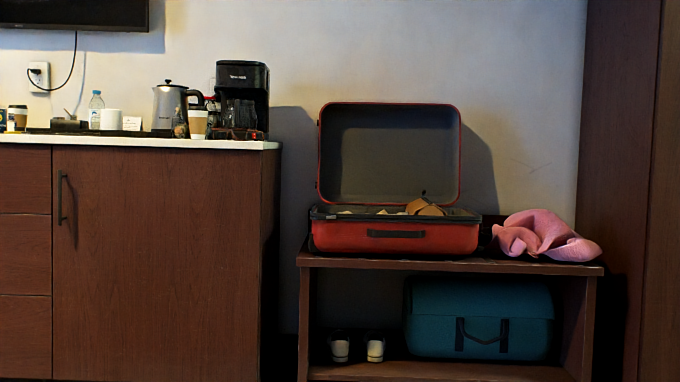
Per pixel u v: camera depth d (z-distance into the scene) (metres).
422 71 2.363
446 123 2.353
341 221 1.866
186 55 2.375
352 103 2.275
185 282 1.871
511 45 2.350
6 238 1.871
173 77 2.382
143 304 1.878
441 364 2.044
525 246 1.914
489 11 2.343
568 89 2.358
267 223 2.019
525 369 2.022
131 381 1.896
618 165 2.020
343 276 2.424
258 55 2.370
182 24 2.367
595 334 2.165
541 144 2.374
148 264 1.869
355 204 2.243
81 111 2.397
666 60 1.771
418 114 2.354
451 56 2.357
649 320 1.825
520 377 1.950
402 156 2.347
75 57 2.383
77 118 2.400
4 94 2.398
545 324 2.052
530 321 2.051
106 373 1.895
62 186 1.857
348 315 2.435
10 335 1.892
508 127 2.372
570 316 2.006
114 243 1.866
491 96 2.365
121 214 1.860
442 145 2.348
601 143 2.161
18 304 1.885
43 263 1.875
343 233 1.868
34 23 2.302
